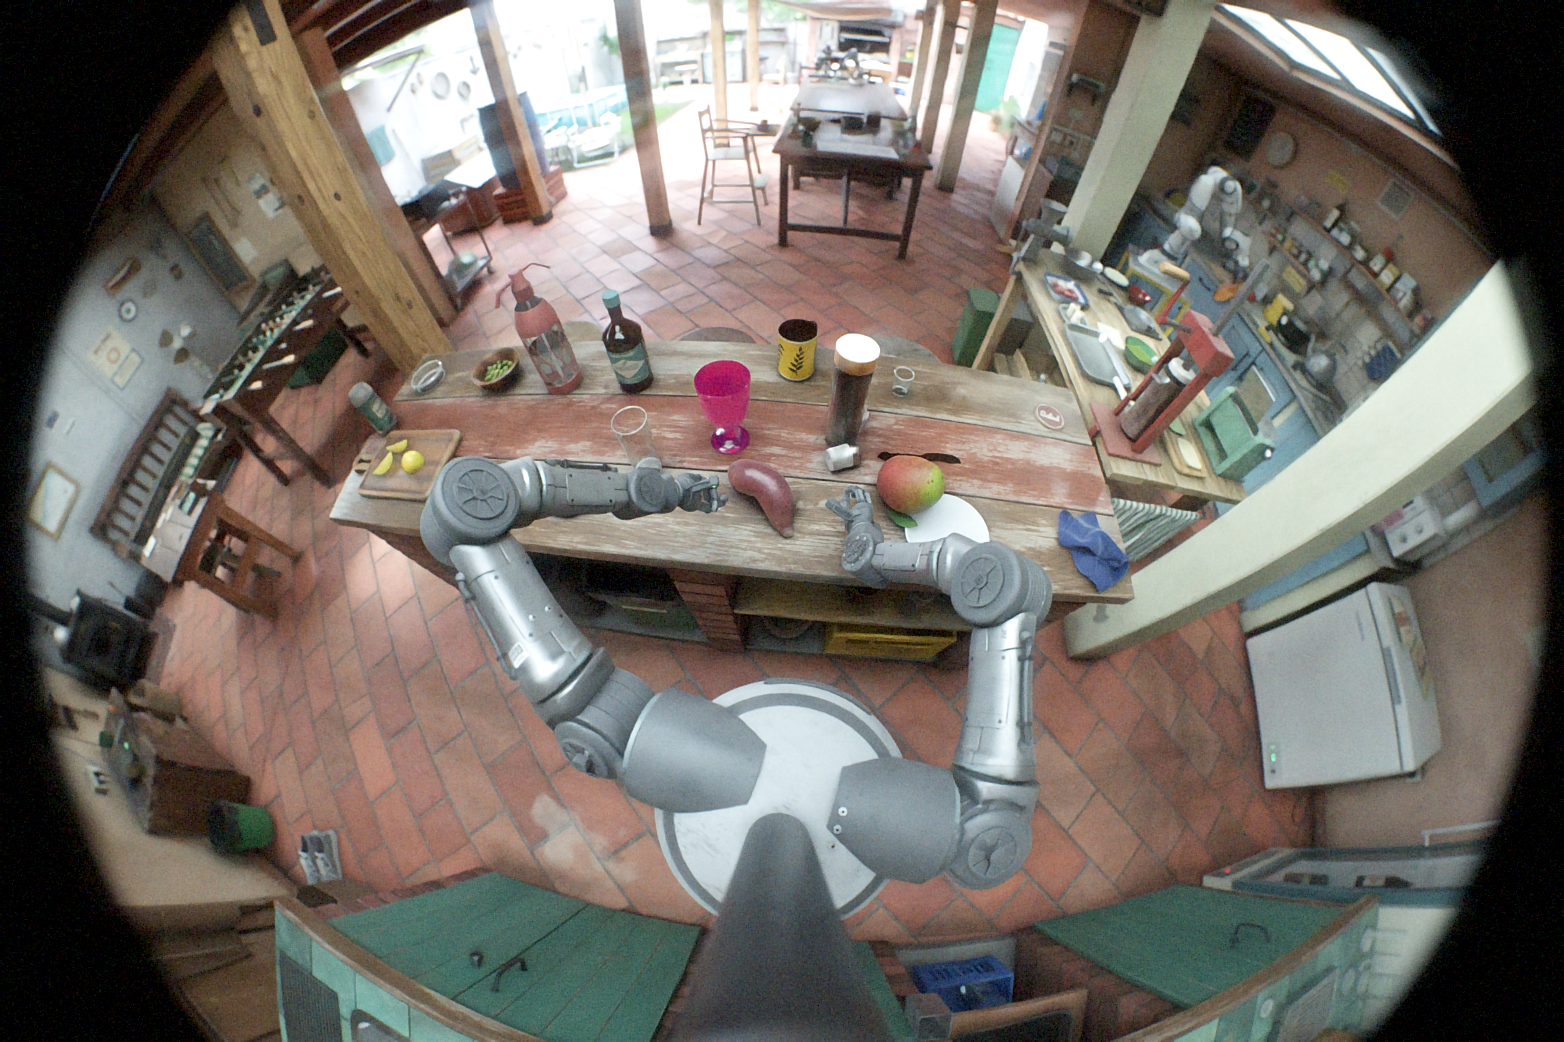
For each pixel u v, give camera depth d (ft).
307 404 7.443
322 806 3.744
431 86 9.889
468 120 12.971
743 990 0.207
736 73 22.712
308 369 7.260
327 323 5.340
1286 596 4.496
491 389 3.043
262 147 1.143
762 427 2.972
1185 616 3.520
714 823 1.009
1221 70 3.903
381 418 2.818
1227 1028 1.019
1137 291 4.632
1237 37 2.049
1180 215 4.844
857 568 1.896
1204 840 3.917
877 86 12.747
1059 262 4.899
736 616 4.048
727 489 2.736
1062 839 4.183
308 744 4.116
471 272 8.879
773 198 11.143
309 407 7.382
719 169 12.556
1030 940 3.314
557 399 3.091
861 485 2.776
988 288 9.184
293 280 5.977
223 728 3.831
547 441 2.901
